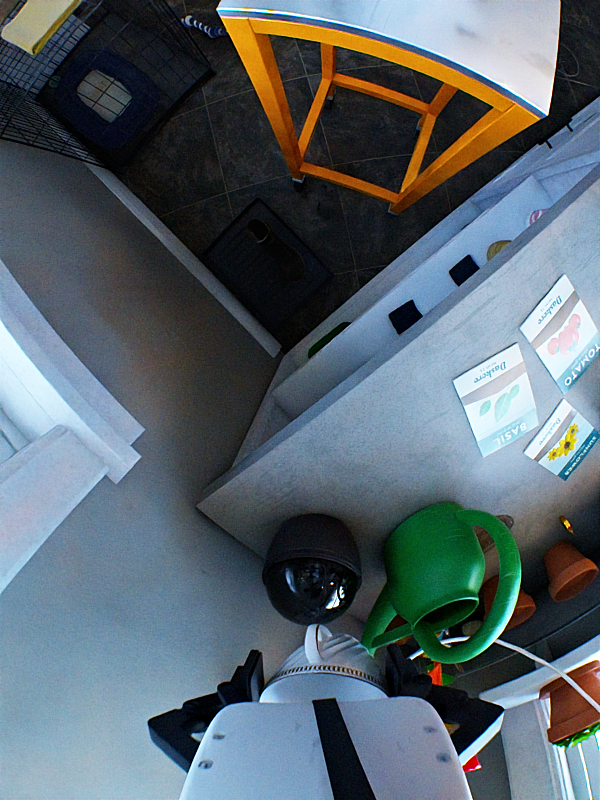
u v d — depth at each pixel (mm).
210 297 1026
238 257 1127
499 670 357
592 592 321
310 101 868
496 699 235
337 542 323
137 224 934
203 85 863
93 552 266
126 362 505
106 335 502
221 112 910
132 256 763
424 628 269
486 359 283
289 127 534
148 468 406
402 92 807
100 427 332
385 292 1008
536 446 308
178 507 402
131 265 729
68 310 454
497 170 868
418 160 755
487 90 201
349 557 312
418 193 649
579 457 306
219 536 423
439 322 277
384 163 935
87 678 167
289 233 1074
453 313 271
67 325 434
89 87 817
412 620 274
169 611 284
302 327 1206
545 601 388
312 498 372
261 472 365
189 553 363
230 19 194
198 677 243
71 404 315
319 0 165
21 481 238
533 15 119
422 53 187
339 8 168
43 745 89
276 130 539
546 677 211
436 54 180
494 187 681
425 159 905
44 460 274
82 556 254
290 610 279
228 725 79
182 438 502
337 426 330
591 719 119
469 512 308
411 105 684
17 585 180
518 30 139
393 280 989
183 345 694
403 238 1033
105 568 265
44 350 354
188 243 1127
